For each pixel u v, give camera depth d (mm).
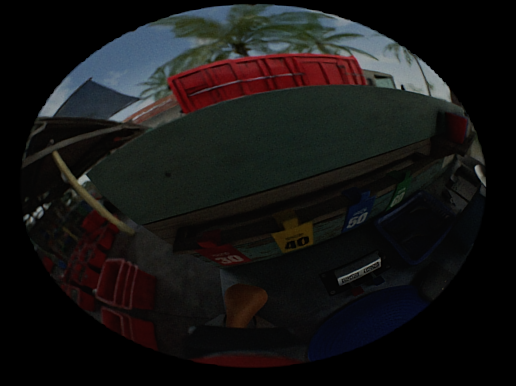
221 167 174
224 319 120
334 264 299
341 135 169
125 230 1764
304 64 1529
